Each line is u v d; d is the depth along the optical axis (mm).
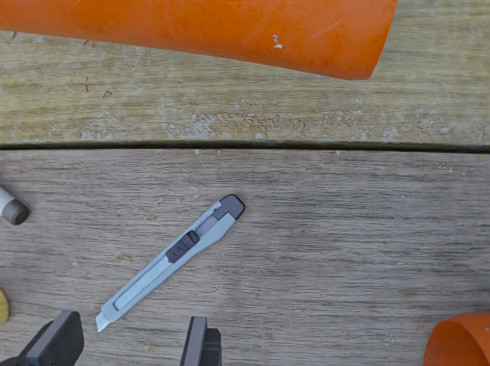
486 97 243
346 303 245
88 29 187
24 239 272
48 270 268
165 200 262
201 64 265
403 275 242
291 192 253
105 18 174
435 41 249
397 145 259
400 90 249
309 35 157
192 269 257
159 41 186
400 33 252
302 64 178
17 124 278
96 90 272
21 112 279
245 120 259
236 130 259
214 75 263
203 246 250
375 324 242
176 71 267
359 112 251
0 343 269
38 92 278
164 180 263
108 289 262
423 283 240
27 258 271
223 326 252
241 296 252
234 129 260
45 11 177
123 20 173
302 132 255
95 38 200
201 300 255
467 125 243
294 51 168
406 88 249
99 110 271
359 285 245
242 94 260
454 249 239
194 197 260
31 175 274
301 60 175
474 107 243
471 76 245
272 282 251
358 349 242
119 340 259
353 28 149
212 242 250
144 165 265
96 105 272
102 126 270
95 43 275
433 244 241
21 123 278
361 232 247
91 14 173
